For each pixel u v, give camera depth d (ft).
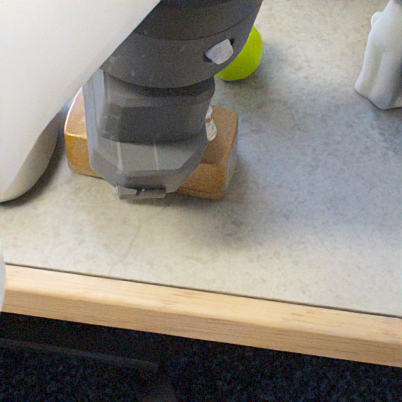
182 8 1.509
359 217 2.147
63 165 2.209
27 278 2.070
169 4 1.504
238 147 2.236
